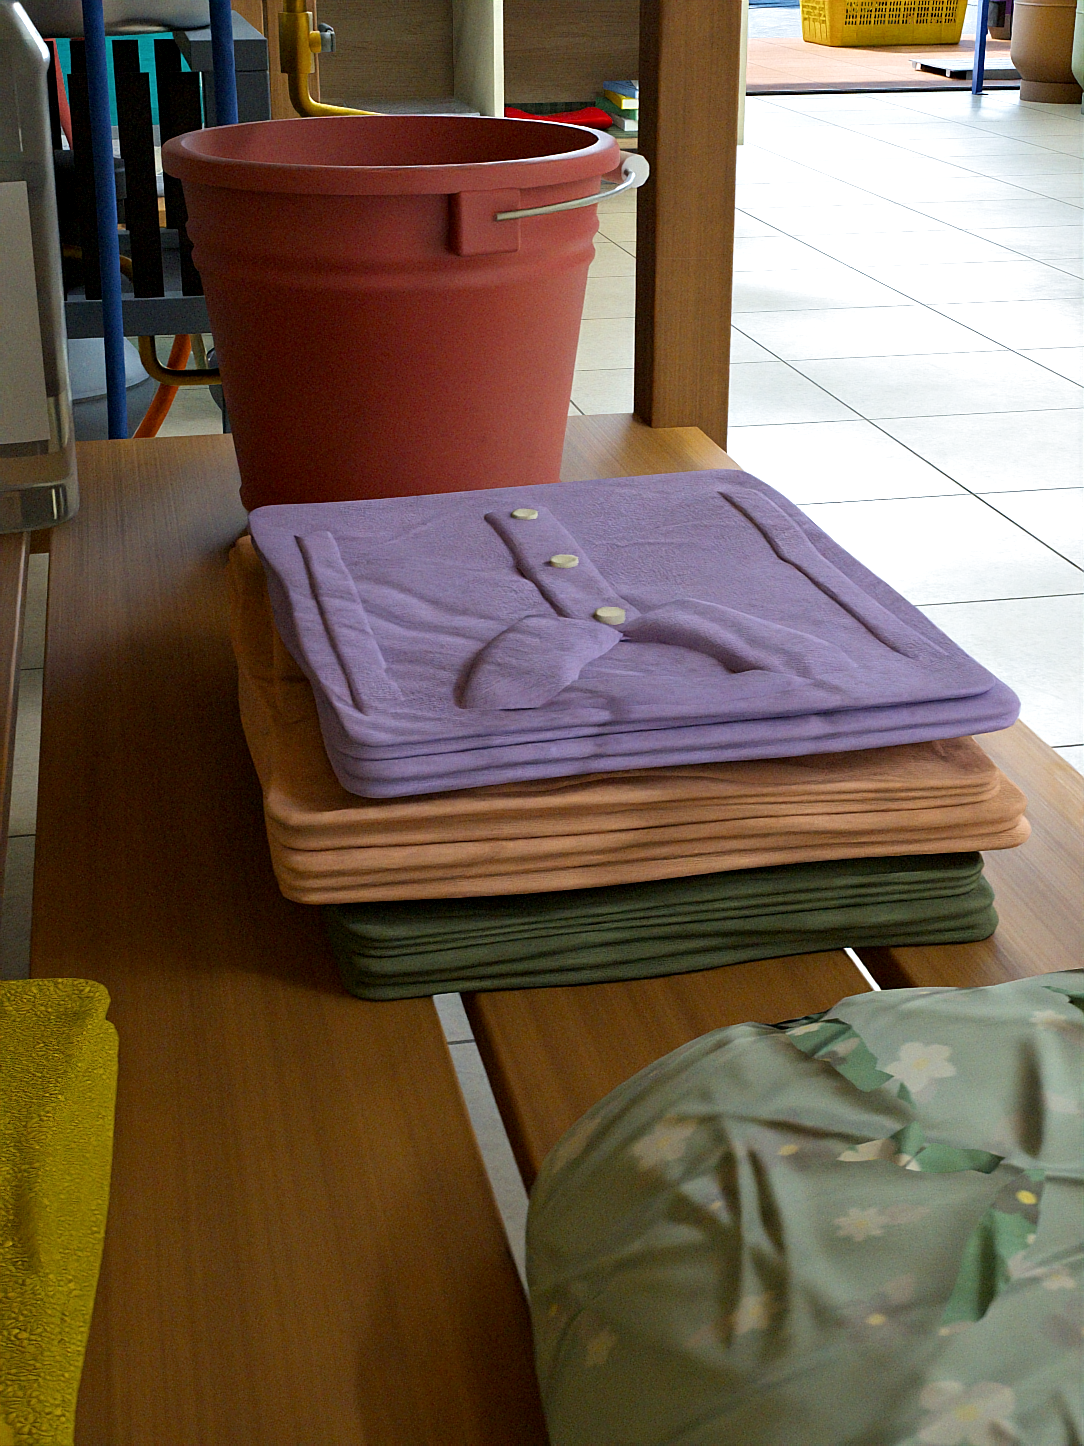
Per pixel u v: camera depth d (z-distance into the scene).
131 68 1.611
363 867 0.623
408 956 0.635
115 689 0.879
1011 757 0.810
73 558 1.046
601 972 0.644
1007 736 0.829
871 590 0.759
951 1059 0.475
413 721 0.648
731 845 0.648
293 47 1.564
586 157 0.970
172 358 1.752
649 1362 0.416
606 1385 0.421
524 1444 0.457
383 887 0.630
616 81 4.189
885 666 0.685
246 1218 0.534
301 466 1.009
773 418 2.287
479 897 0.656
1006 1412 0.374
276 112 2.104
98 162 1.313
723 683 0.662
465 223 0.933
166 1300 0.503
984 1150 0.444
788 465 2.107
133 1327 0.494
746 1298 0.414
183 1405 0.469
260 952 0.665
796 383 2.443
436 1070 0.599
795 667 0.675
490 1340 0.489
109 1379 0.477
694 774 0.660
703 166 1.232
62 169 1.447
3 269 1.029
